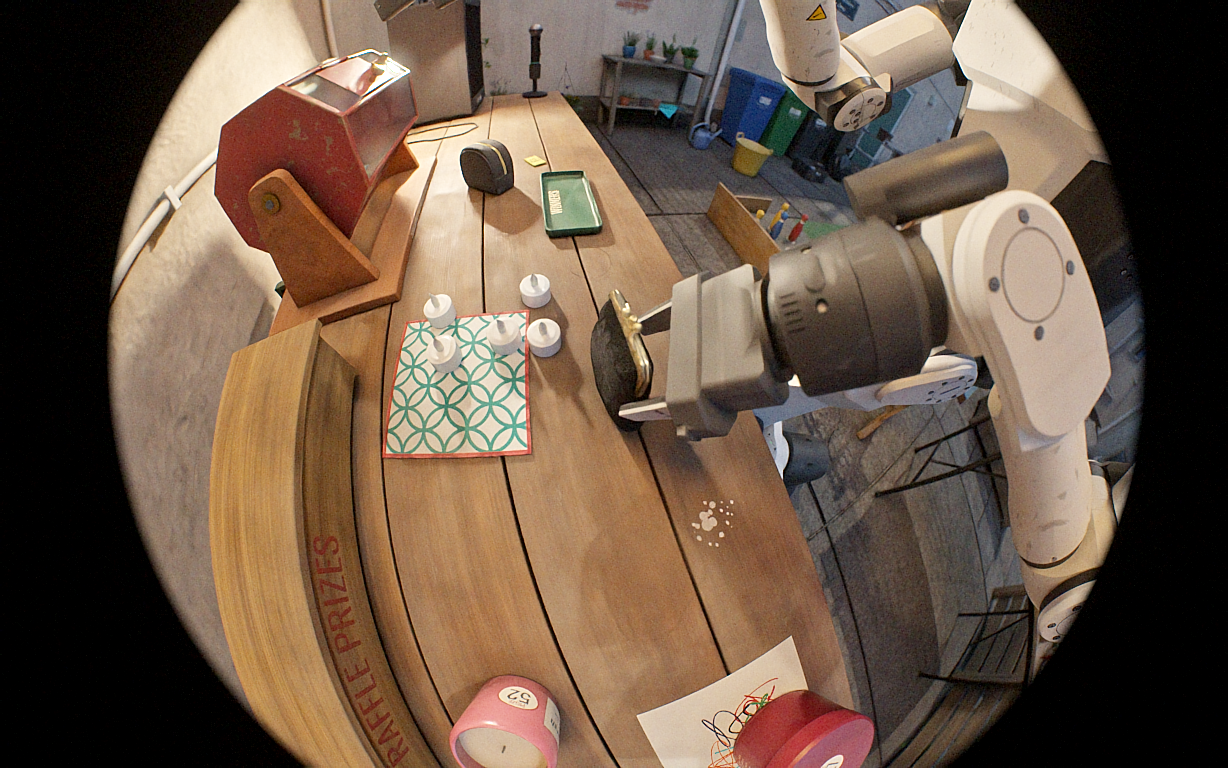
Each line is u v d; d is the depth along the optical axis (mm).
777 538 251
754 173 2360
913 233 93
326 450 177
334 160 185
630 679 167
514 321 310
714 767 101
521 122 685
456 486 237
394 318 314
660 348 348
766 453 299
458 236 401
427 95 577
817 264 116
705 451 293
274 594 68
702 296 193
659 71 2231
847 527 927
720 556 239
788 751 76
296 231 195
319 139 155
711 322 179
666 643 190
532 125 674
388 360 285
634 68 2155
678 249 1593
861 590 773
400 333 305
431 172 483
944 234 73
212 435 132
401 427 250
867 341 103
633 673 171
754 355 148
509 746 81
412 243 384
